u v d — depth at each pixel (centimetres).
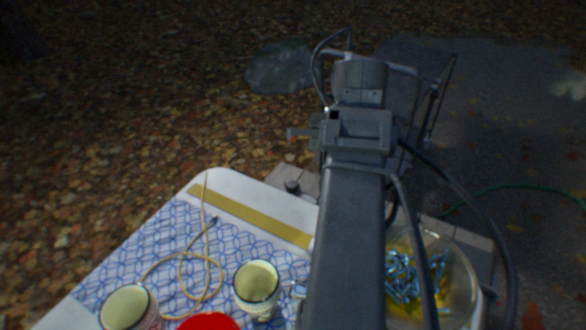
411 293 50.3
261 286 60.6
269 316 57.5
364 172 26.2
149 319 51.1
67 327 59.9
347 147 27.7
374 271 20.9
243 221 76.2
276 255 69.1
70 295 64.4
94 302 63.0
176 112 295.8
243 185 84.8
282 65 305.0
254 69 309.3
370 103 34.6
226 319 56.6
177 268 67.7
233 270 66.9
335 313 19.4
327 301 19.9
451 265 51.8
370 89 35.3
